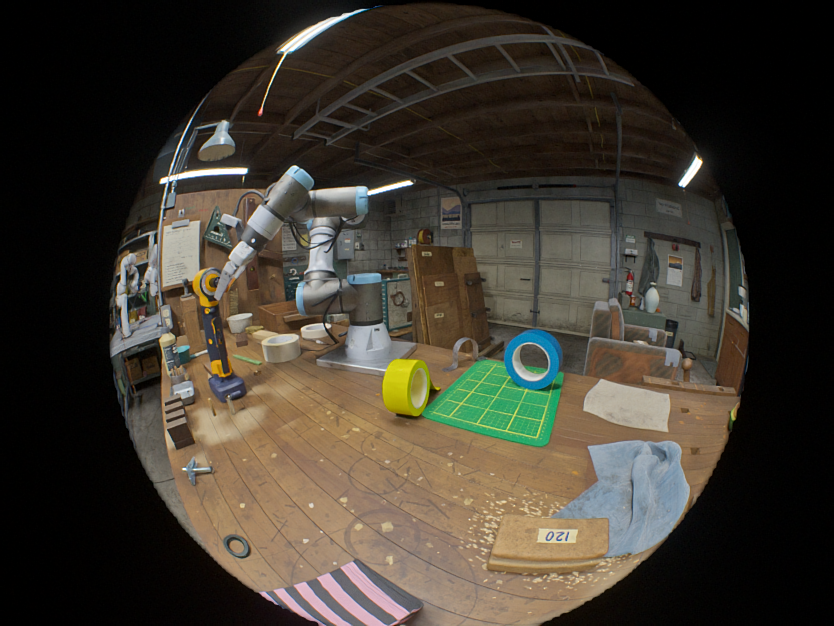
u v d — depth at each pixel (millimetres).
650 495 171
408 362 440
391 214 5040
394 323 3139
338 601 120
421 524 234
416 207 5122
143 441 918
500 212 4163
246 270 1082
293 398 495
